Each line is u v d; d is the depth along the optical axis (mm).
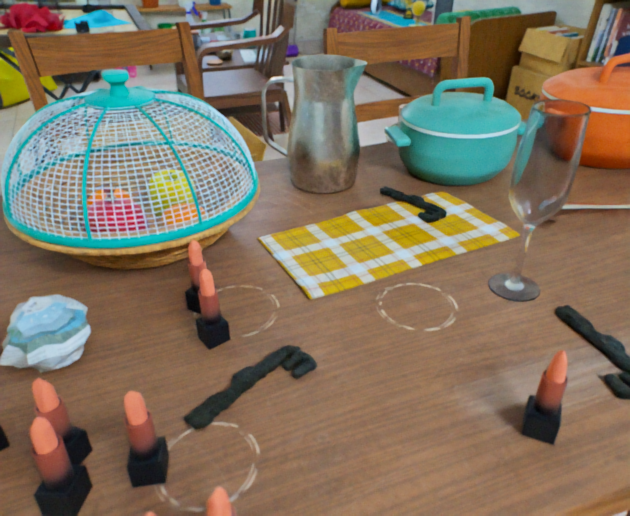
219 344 560
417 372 528
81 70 1267
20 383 521
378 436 464
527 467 441
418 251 713
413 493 420
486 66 3499
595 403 498
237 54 3228
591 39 3015
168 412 488
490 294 637
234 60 3102
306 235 753
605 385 517
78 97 657
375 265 685
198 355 549
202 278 519
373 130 3371
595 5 2917
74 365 540
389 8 4616
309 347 558
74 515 406
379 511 408
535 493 422
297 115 822
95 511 411
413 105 896
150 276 670
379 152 1021
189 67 1371
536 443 461
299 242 735
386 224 776
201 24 2726
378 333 577
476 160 842
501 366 536
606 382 517
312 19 5122
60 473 391
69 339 516
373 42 1337
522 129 901
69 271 680
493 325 589
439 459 446
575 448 457
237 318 599
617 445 461
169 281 661
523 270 680
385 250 717
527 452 453
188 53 1360
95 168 807
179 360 544
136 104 629
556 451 454
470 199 849
